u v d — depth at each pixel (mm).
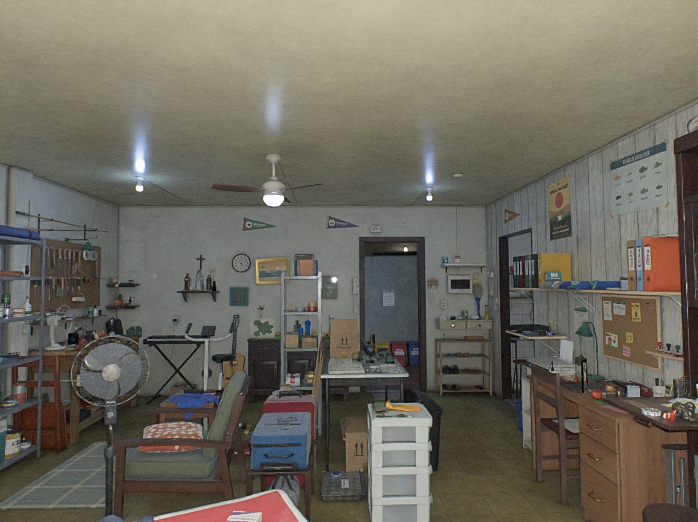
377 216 6368
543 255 4111
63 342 4916
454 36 1989
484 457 3910
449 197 5789
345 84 2464
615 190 3482
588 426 2728
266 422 3018
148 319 6180
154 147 3584
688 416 1865
